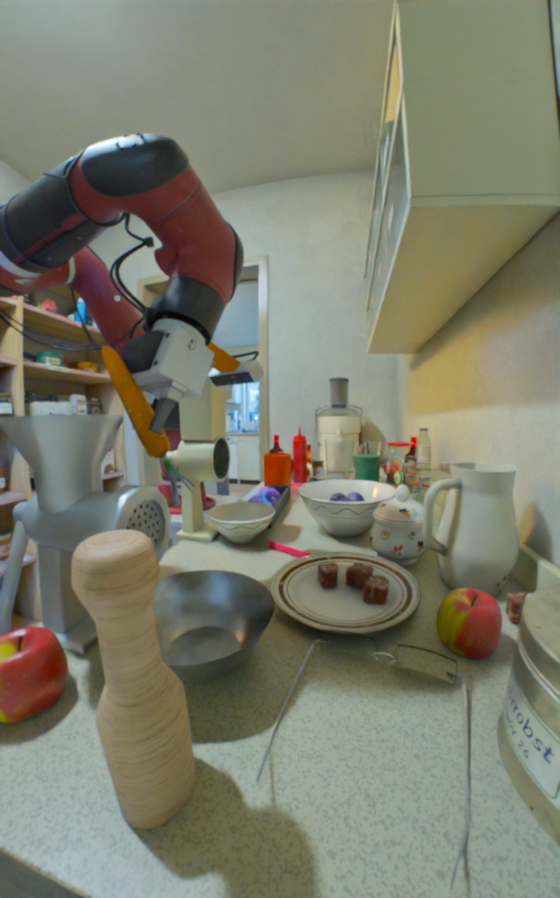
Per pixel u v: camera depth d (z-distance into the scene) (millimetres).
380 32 766
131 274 1703
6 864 105
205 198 287
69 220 280
